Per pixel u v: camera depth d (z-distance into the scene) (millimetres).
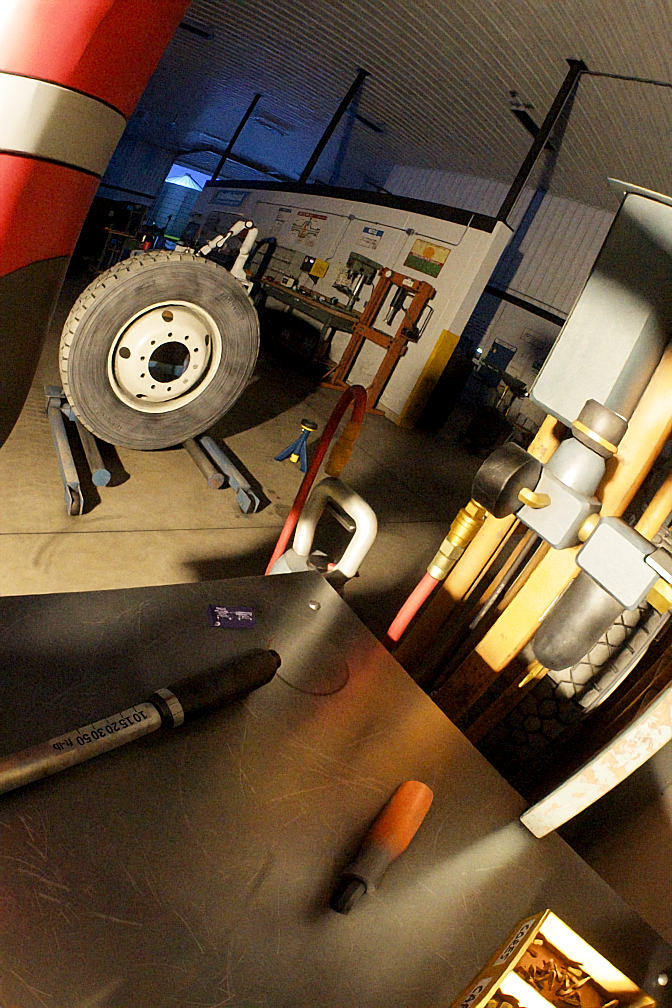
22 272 140
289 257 6554
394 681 445
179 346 2438
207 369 2336
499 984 161
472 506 455
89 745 234
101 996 116
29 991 99
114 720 256
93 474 1856
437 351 4966
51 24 72
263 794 284
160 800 246
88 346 1793
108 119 124
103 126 125
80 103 106
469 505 458
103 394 1990
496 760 1198
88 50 89
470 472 5021
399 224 5291
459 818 320
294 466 3144
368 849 252
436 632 1190
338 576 629
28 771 196
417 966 191
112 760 254
